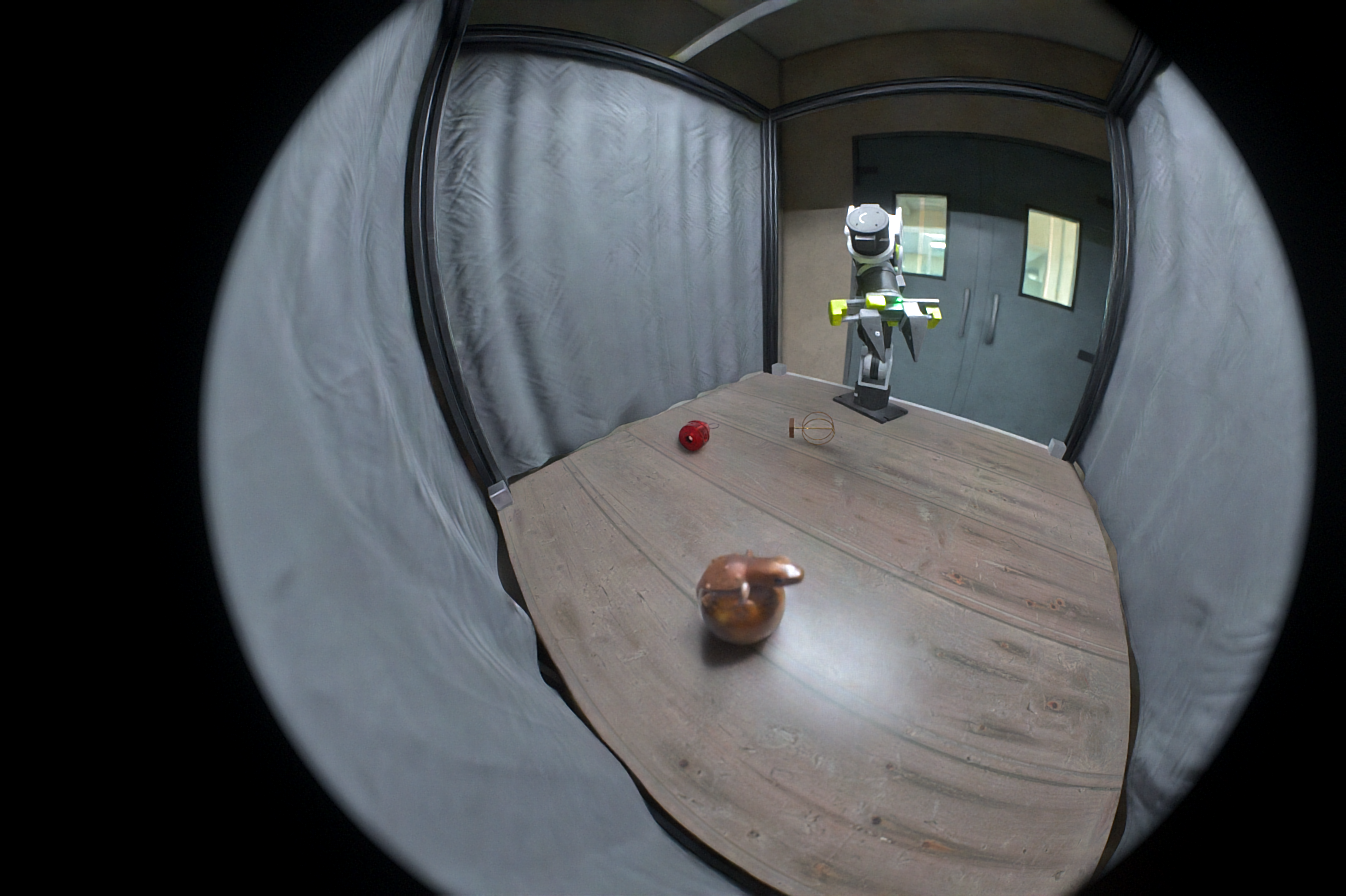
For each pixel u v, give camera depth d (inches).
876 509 16.37
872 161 42.57
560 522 15.17
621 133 14.59
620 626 10.02
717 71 28.82
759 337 38.88
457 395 12.64
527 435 18.94
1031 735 4.00
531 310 16.27
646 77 12.50
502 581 31.76
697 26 19.16
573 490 17.95
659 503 17.17
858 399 29.23
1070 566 9.99
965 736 5.15
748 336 37.77
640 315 23.68
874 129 37.97
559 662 8.01
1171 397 6.06
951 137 30.42
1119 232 8.11
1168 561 4.10
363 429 2.98
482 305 13.28
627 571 12.63
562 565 12.44
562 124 10.88
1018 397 46.05
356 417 2.74
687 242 25.09
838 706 7.30
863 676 8.21
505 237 12.80
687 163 20.89
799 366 78.04
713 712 7.26
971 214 37.09
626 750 5.58
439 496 8.07
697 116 18.45
